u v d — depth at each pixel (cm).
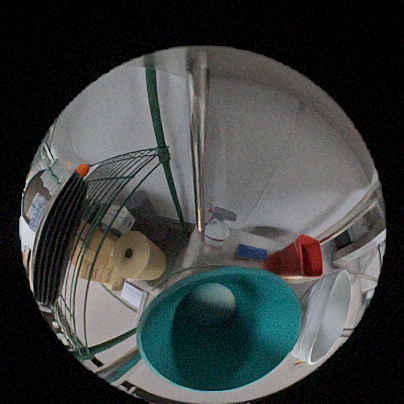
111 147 26.4
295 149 16.1
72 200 7.6
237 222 56.5
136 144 26.7
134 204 32.8
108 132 18.9
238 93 9.0
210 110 15.3
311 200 26.5
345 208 16.1
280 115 10.2
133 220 62.6
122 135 22.1
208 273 12.7
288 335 7.4
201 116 12.8
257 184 32.5
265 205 39.5
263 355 7.4
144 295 15.2
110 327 36.4
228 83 6.8
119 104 9.2
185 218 68.2
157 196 54.4
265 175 28.2
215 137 22.5
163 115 17.2
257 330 16.1
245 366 6.4
